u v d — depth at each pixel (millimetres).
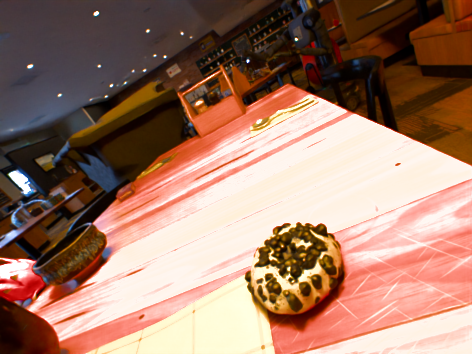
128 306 307
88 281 436
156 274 337
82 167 1885
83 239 440
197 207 465
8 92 5201
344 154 349
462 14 1696
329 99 2473
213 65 11253
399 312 152
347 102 2486
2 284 465
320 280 171
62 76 6059
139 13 5252
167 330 237
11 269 479
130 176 1606
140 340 245
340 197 273
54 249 491
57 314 390
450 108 1681
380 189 252
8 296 473
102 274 430
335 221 246
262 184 404
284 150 483
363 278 182
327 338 160
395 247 189
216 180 541
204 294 254
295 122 605
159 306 275
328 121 494
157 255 383
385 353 138
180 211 494
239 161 571
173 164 982
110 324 294
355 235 219
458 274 153
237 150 662
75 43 4881
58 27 4050
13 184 8156
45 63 4943
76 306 379
